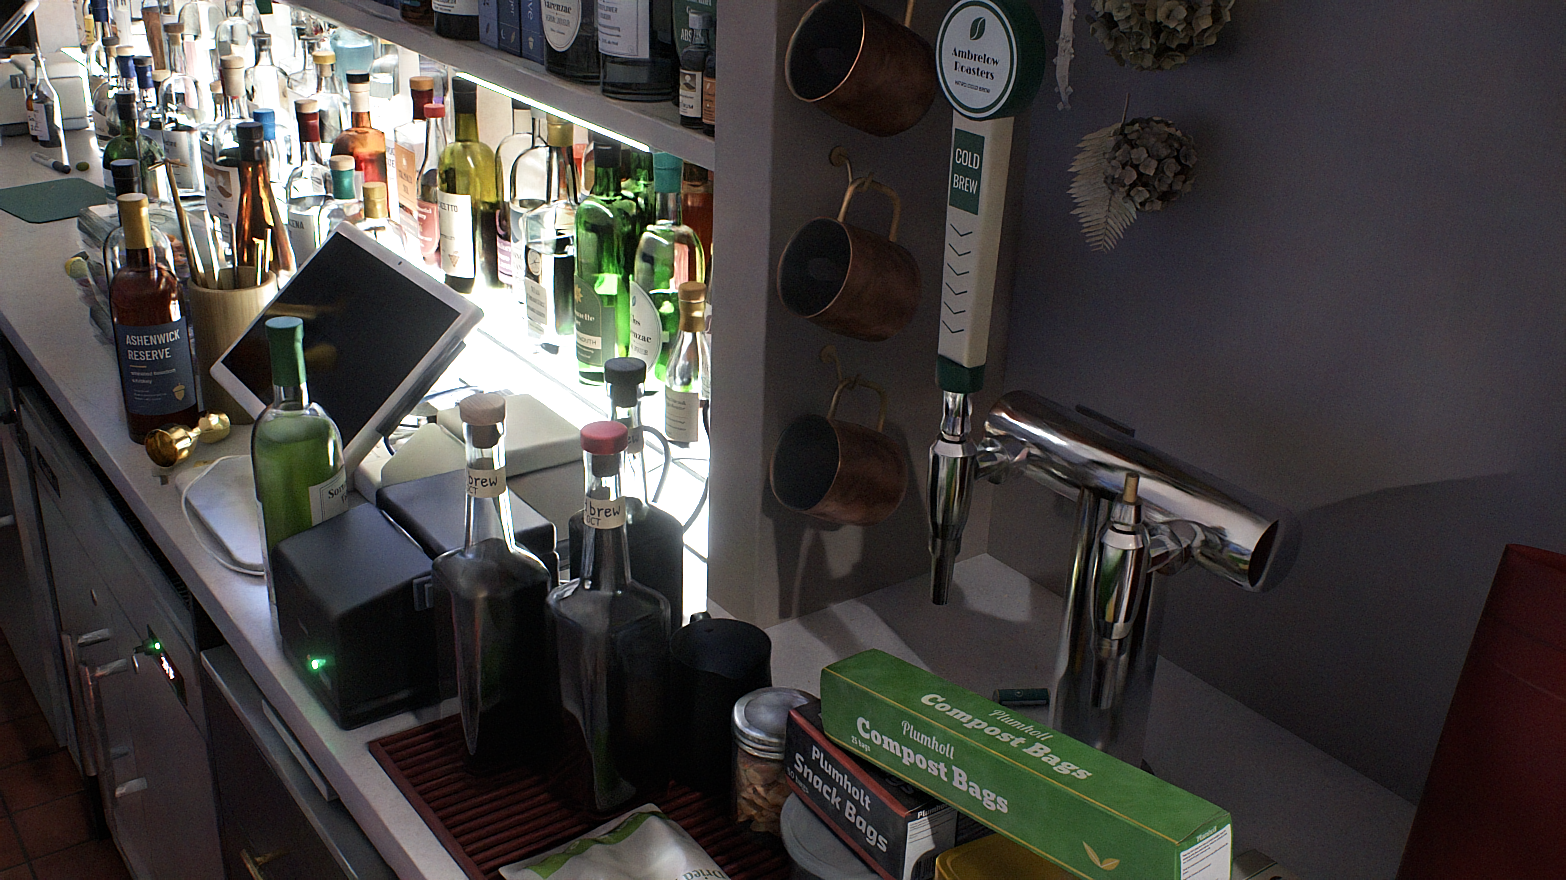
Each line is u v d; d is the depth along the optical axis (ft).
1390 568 3.979
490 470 3.666
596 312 5.504
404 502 4.410
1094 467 3.724
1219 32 4.053
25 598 9.408
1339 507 4.067
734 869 3.697
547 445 4.884
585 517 3.587
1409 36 3.621
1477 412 3.686
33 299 7.271
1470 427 3.710
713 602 4.909
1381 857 3.869
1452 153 3.597
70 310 7.152
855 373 4.613
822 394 4.563
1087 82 4.462
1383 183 3.759
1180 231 4.302
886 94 3.935
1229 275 4.197
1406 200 3.719
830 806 3.416
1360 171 3.803
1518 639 2.788
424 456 4.955
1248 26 3.977
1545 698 2.769
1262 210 4.064
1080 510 3.764
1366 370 3.911
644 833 3.536
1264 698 4.419
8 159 9.610
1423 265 3.719
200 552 5.081
